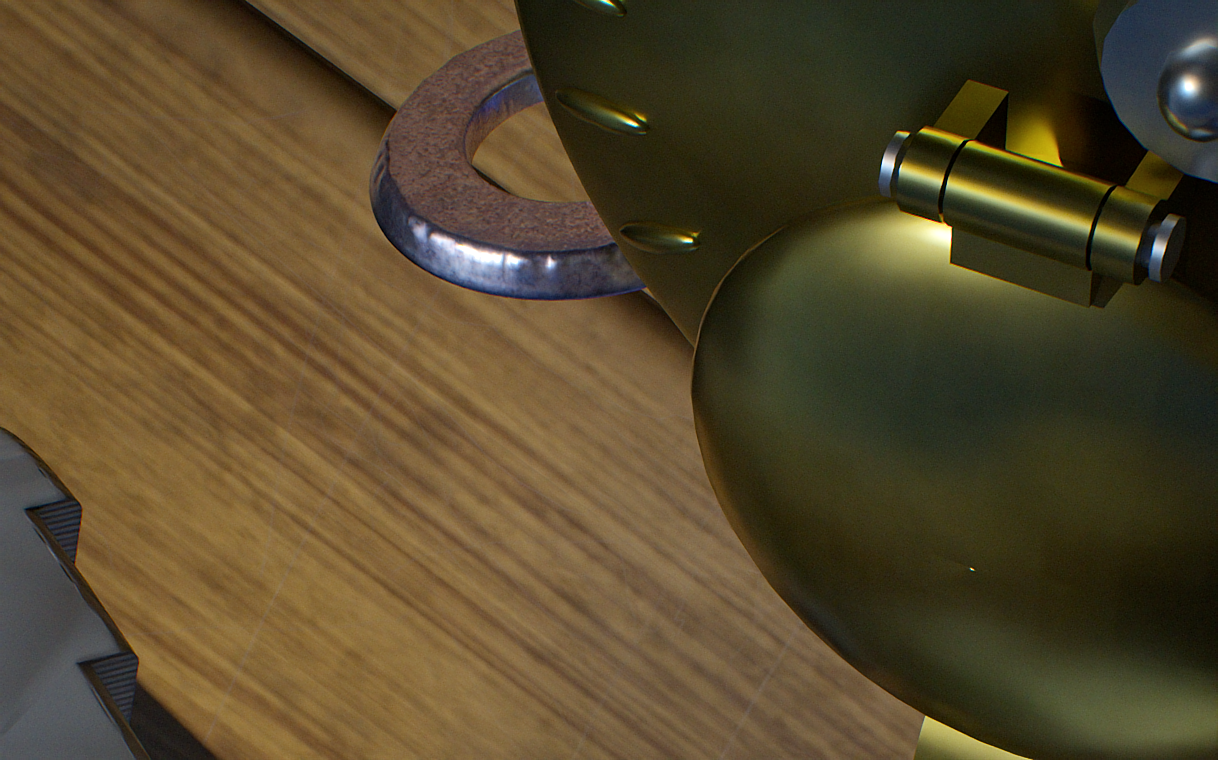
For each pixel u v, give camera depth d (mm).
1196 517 93
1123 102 87
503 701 299
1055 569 97
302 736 321
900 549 100
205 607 312
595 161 114
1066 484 94
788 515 102
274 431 286
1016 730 105
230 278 273
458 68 178
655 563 272
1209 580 95
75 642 127
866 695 271
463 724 305
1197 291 90
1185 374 91
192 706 327
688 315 117
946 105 98
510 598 286
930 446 96
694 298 115
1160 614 96
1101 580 96
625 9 105
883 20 97
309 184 259
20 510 133
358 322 269
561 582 281
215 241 270
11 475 135
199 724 329
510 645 292
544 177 245
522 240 167
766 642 273
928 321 94
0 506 133
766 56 101
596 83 110
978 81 96
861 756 278
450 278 168
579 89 111
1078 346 92
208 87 256
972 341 93
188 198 268
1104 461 93
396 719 310
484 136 177
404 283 262
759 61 102
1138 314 91
